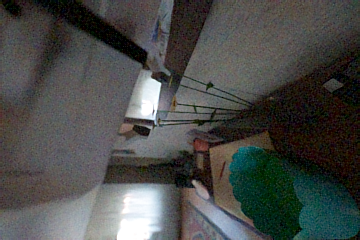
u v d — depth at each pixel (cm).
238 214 52.3
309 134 33.2
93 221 336.5
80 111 9.0
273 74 37.2
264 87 42.7
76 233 290.1
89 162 10.4
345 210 25.8
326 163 30.3
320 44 29.3
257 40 28.0
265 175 42.2
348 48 30.5
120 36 9.2
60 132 8.8
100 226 336.4
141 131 14.6
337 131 29.3
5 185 7.7
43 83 7.7
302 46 29.5
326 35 27.6
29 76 6.4
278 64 33.9
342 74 22.8
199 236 255.0
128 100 11.4
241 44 28.8
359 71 19.3
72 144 9.3
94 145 10.3
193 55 31.6
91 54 8.7
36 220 177.5
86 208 314.3
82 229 315.4
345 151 28.1
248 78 38.8
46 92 7.9
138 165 394.5
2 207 7.6
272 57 31.9
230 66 34.5
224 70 35.9
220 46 29.2
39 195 8.7
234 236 165.8
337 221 25.3
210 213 222.7
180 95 49.0
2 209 7.6
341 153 28.5
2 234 142.9
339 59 33.0
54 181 9.2
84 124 9.4
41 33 6.3
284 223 33.1
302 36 27.6
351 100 22.0
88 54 8.8
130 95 11.4
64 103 8.5
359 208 26.6
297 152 35.1
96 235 328.8
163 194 387.0
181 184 84.1
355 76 19.5
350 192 27.4
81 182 10.4
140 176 381.8
